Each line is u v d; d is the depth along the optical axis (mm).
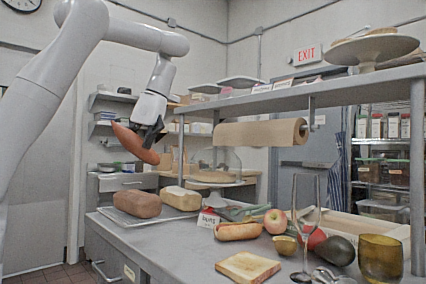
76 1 564
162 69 834
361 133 2115
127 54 3028
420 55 1935
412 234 595
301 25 3116
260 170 3490
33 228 2488
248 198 3626
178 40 830
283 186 3340
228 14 4071
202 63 3745
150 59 3218
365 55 767
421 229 586
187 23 3579
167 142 3368
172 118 3418
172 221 965
